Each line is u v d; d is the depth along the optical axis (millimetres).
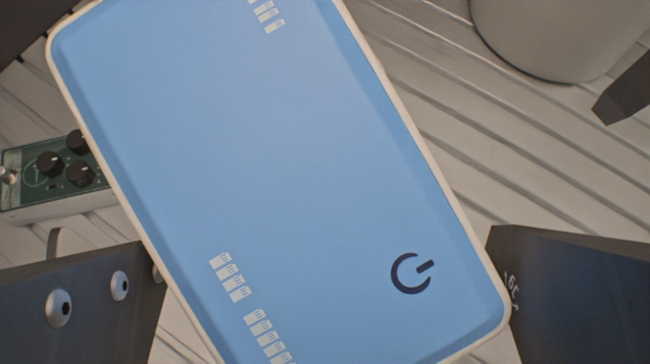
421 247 94
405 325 94
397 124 95
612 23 422
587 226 454
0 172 387
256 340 94
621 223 456
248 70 92
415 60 546
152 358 381
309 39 92
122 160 93
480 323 94
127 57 92
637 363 54
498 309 96
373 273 94
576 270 70
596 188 473
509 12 482
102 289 79
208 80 92
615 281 59
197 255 93
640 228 455
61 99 490
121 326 86
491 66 542
